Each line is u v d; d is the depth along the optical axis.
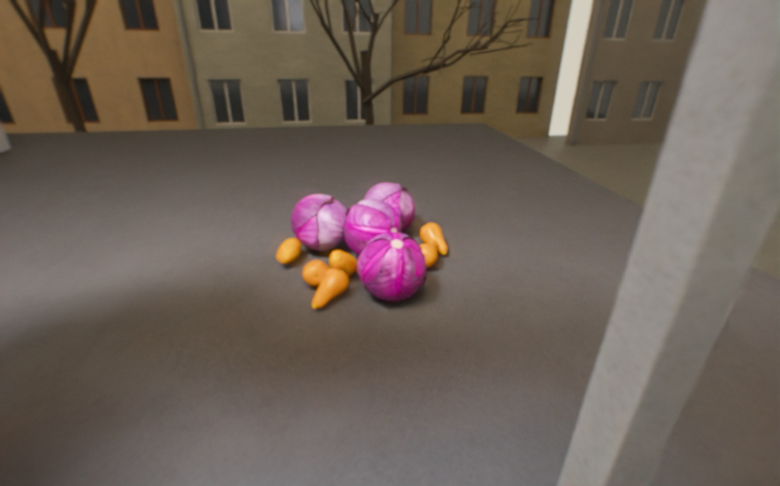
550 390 0.790
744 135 0.201
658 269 0.258
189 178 1.890
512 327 0.961
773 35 0.185
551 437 0.696
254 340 0.904
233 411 0.733
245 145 2.454
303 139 2.610
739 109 0.201
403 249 0.954
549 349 0.894
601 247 1.336
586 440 0.345
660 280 0.257
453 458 0.659
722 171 0.212
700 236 0.227
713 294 0.249
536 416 0.735
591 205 1.671
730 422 0.728
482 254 1.279
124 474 0.624
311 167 2.070
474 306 1.033
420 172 2.025
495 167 2.127
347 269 1.073
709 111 0.216
